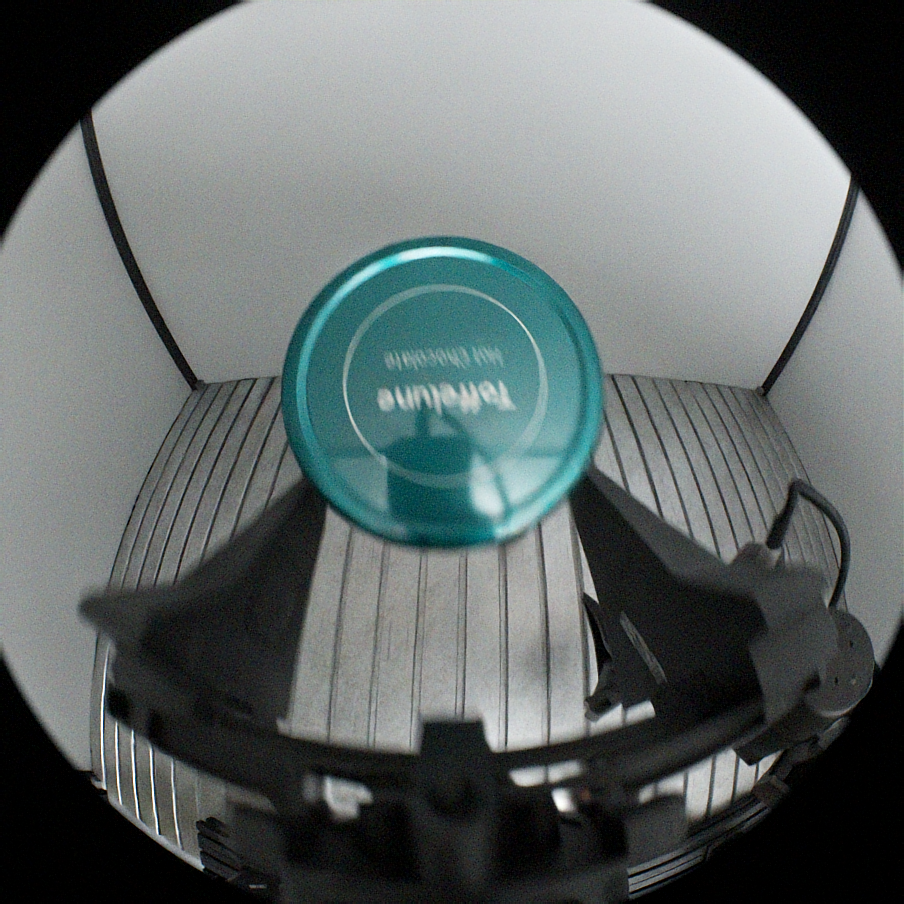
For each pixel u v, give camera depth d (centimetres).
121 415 44.1
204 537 44.0
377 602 39.1
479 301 8.2
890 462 18.9
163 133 21.0
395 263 8.2
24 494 20.2
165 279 44.1
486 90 24.6
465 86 24.3
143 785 14.9
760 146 18.2
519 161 33.1
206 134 24.4
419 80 23.6
